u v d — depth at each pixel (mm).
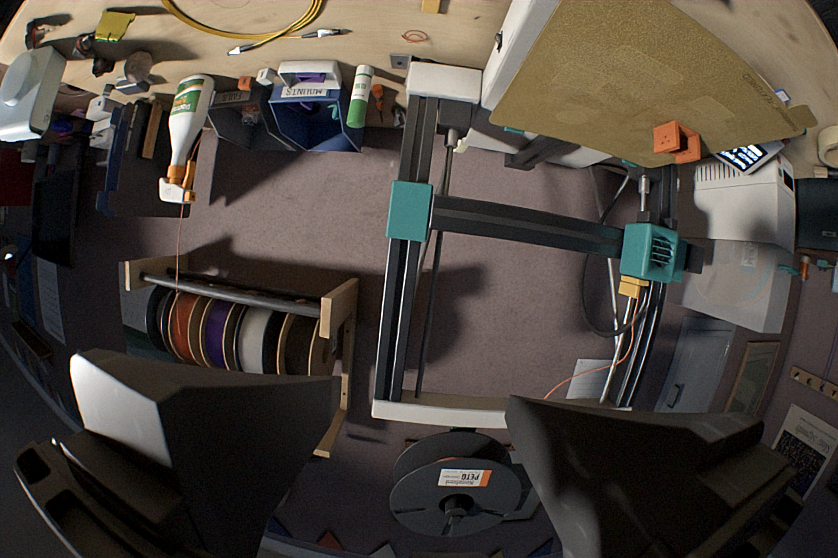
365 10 236
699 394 728
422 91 327
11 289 790
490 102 326
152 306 514
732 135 142
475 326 712
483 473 343
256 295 525
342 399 698
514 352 719
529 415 83
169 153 494
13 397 591
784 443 518
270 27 255
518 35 184
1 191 377
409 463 412
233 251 704
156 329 528
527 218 322
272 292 615
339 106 431
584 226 321
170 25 197
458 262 694
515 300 702
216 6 192
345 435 762
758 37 75
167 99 411
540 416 77
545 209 673
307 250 699
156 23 182
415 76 324
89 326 762
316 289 710
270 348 522
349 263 700
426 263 696
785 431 546
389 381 386
